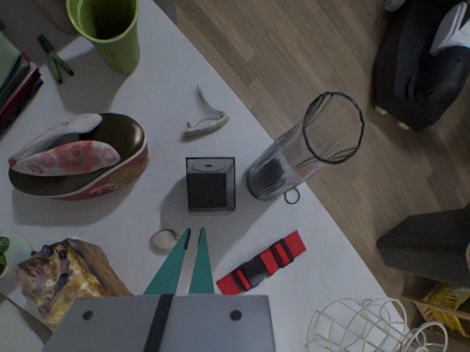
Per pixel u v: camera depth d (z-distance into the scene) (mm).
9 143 329
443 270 910
